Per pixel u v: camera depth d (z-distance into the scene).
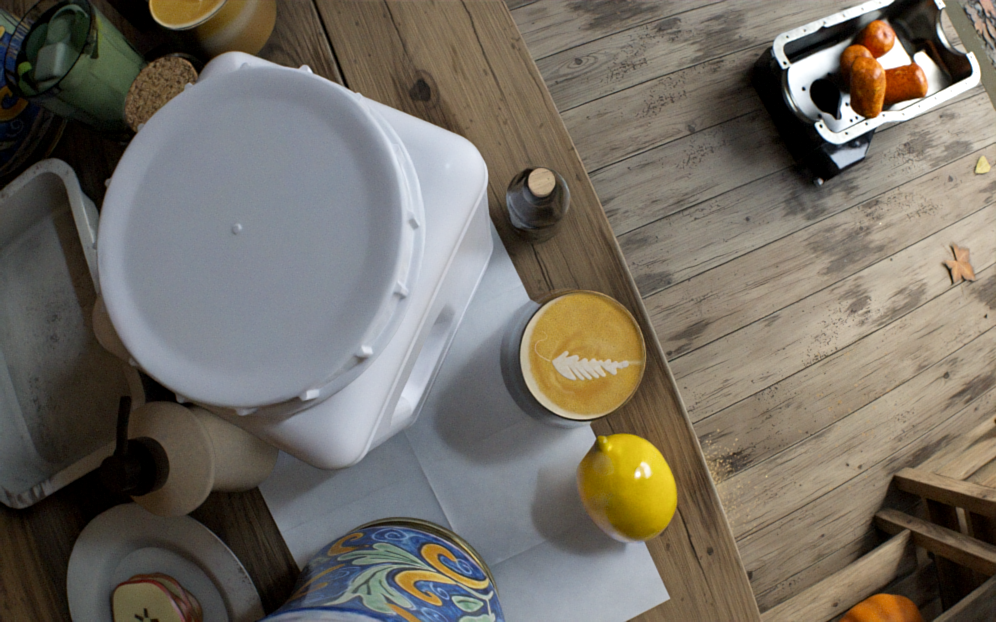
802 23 1.388
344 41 0.494
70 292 0.483
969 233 1.370
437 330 0.398
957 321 1.363
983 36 1.398
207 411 0.410
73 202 0.431
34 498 0.423
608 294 0.487
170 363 0.223
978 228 1.371
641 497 0.411
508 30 0.494
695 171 1.375
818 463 1.353
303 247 0.225
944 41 1.233
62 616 0.466
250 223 0.225
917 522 1.192
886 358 1.361
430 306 0.272
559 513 0.480
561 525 0.480
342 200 0.225
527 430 0.482
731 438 1.355
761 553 1.347
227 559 0.462
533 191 0.388
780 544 1.348
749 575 1.345
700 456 0.483
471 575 0.409
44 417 0.479
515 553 0.479
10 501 0.423
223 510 0.482
